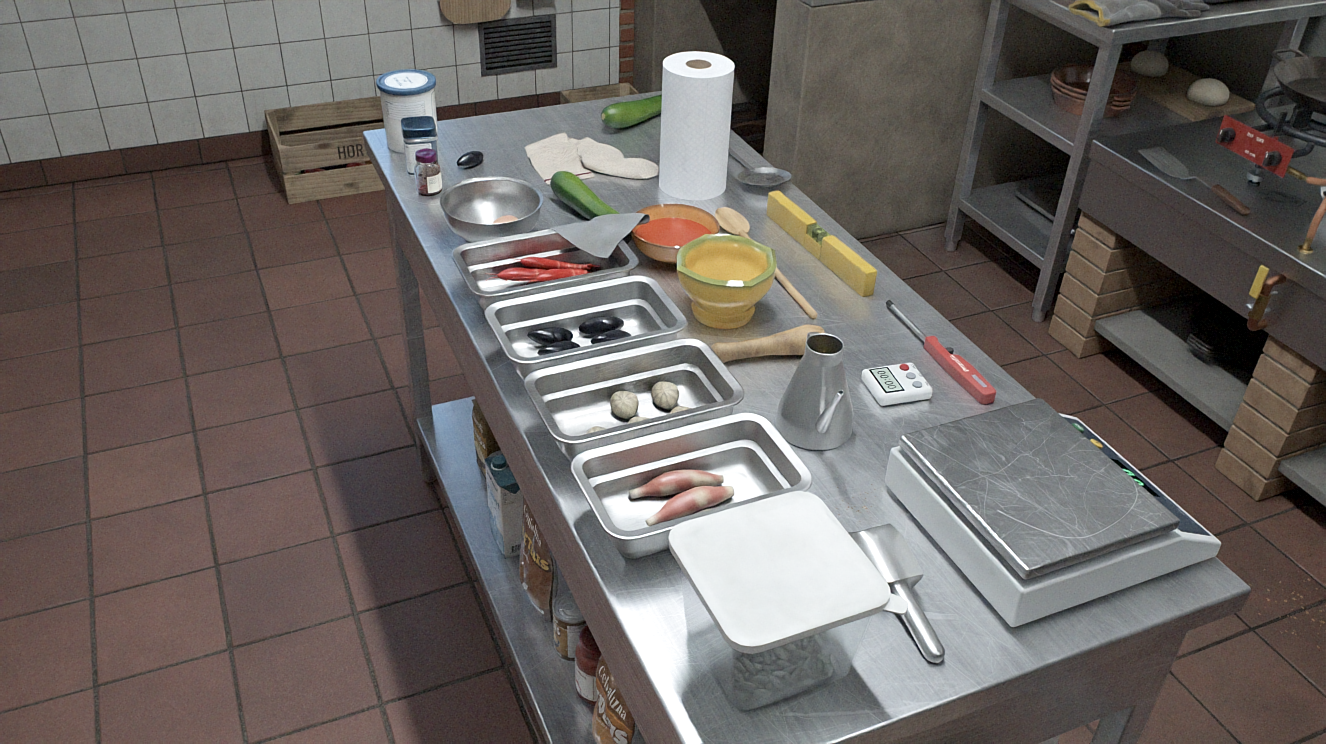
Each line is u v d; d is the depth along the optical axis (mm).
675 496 1377
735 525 1183
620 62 4506
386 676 2263
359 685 2244
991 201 3596
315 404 2964
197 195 3872
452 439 2553
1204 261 2742
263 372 3068
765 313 1760
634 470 1404
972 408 1580
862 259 1815
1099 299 3137
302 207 3827
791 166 3508
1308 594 2532
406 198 2026
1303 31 3159
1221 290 2713
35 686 2215
